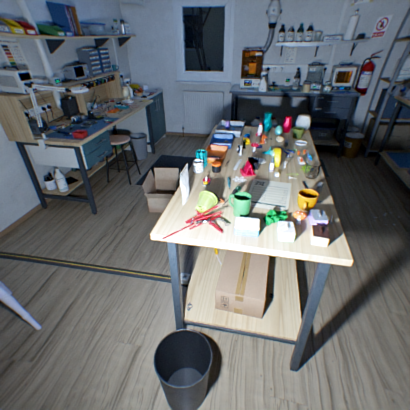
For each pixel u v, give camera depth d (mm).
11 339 1757
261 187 1493
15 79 2343
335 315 1863
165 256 2347
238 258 1776
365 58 3893
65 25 2941
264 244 1098
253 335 1537
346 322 1820
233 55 4181
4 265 2286
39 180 2946
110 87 3908
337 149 4370
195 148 4475
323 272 1145
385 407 1458
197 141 4751
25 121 2415
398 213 2869
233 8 3883
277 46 4010
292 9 3766
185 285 2066
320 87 3828
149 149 4335
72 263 2281
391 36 3747
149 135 4210
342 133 3931
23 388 1537
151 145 4206
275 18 3723
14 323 1845
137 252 2394
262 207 1325
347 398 1469
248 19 3912
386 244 2465
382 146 3692
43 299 1994
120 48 4249
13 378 1580
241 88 4018
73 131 2698
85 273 2197
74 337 1748
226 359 1622
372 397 1483
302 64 4065
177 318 1527
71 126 2812
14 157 2632
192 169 1693
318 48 3928
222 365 1594
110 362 1616
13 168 2633
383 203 3031
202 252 2061
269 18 3744
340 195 3181
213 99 4464
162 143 4673
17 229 2687
